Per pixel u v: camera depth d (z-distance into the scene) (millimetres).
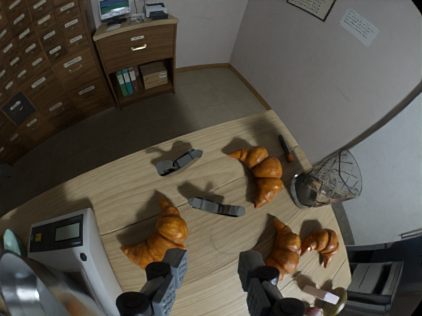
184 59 1567
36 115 706
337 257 230
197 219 245
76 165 1010
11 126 496
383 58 272
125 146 1177
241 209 214
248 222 255
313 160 1269
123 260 188
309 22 647
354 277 611
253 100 1698
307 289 180
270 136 354
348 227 890
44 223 147
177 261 63
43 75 521
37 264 56
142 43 832
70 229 155
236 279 203
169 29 821
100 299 106
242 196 276
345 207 929
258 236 245
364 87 537
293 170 322
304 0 520
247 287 53
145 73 1224
